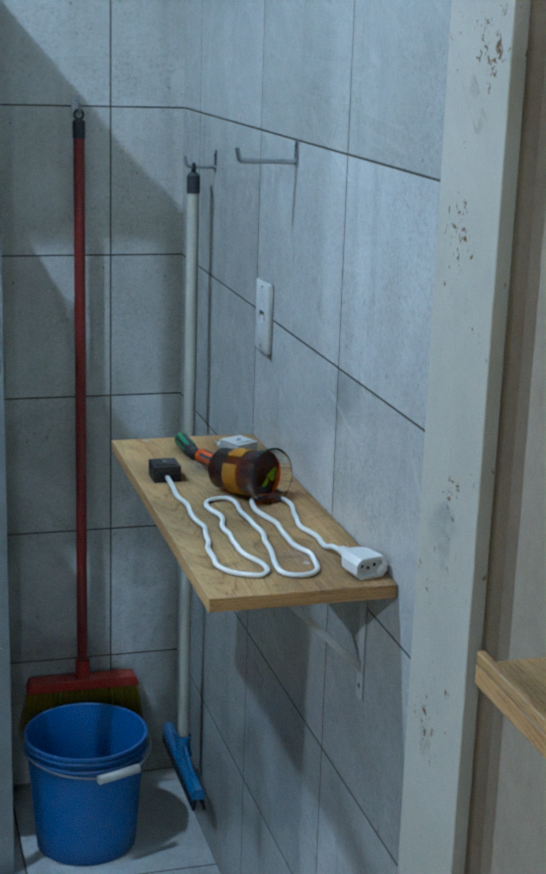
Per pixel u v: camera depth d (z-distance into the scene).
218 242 2.706
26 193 2.896
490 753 1.598
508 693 1.207
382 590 1.849
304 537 2.010
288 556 1.936
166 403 3.099
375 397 1.907
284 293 2.297
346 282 1.999
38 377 3.006
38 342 2.985
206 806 3.037
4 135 2.853
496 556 1.533
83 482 3.039
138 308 3.024
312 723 2.257
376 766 1.971
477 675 1.268
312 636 2.235
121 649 3.228
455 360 1.544
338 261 2.029
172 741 3.079
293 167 2.217
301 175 2.179
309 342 2.179
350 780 2.085
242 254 2.539
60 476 3.078
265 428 2.445
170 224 2.994
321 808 2.231
